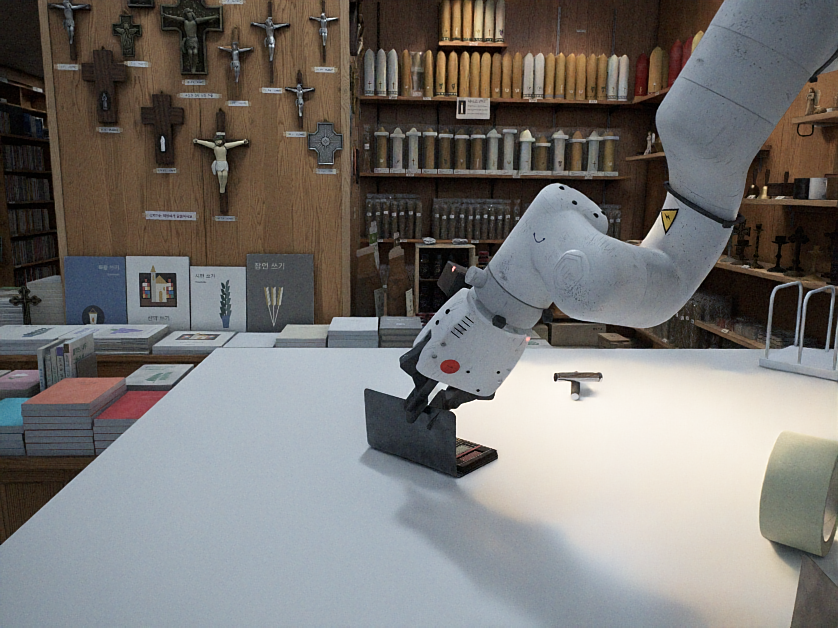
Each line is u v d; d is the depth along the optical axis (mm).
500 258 652
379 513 679
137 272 2172
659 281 586
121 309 2179
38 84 9795
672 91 527
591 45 5128
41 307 2230
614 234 5166
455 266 762
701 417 985
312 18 2071
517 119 5199
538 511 688
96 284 2169
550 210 609
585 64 4920
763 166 3685
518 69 4896
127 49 2059
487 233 5118
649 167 5279
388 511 684
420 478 763
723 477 777
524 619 514
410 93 4967
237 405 1012
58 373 1714
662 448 863
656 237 634
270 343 2036
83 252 2169
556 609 527
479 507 695
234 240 2185
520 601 536
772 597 546
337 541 624
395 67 4855
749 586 561
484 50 4995
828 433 925
